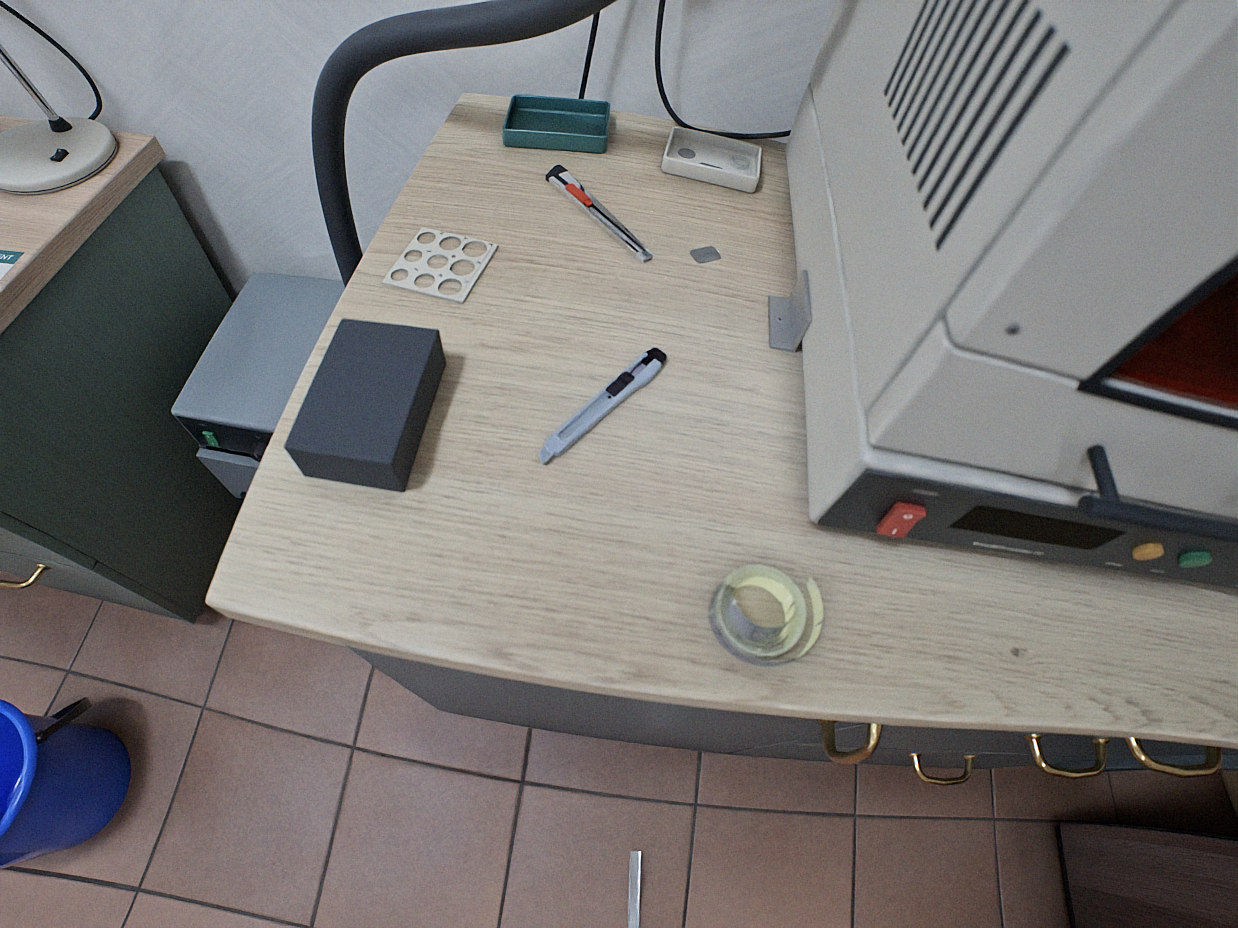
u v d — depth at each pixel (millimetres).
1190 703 371
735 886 992
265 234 898
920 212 283
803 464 434
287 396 815
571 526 391
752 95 634
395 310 463
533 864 980
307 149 751
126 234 714
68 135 650
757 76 612
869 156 361
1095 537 354
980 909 995
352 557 364
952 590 397
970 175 236
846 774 1110
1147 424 263
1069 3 177
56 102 700
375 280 477
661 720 677
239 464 866
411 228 512
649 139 618
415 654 345
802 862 1021
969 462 317
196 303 897
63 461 677
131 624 1080
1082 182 167
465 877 954
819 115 490
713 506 409
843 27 441
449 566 369
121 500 795
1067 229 182
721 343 481
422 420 404
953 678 366
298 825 956
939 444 307
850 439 344
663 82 635
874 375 322
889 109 333
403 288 473
